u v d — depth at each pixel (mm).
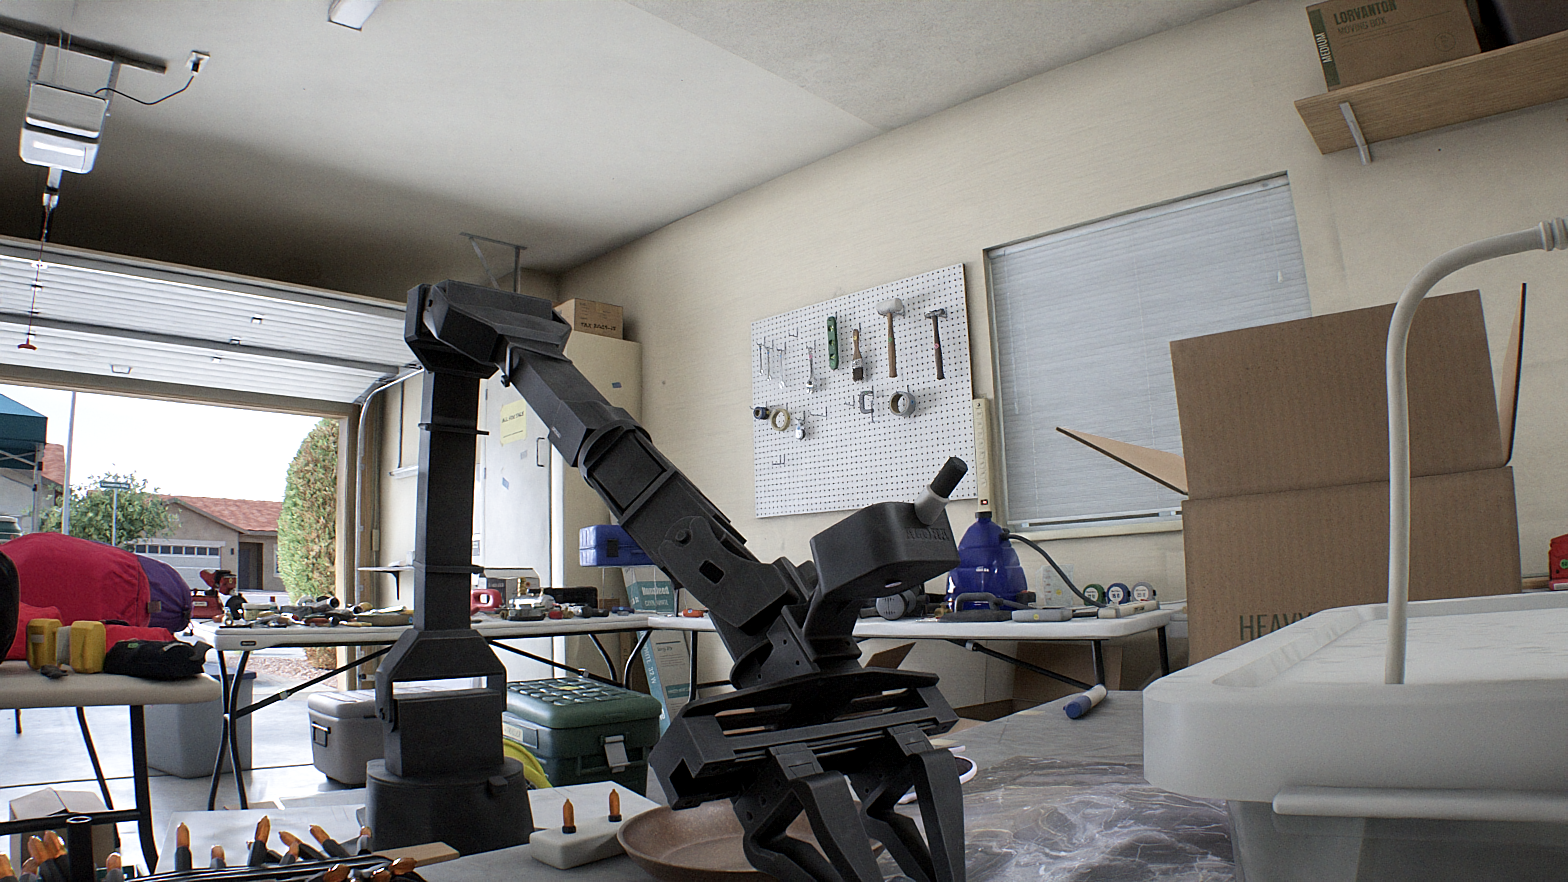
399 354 5420
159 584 1913
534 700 3093
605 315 4743
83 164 2485
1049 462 3222
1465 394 513
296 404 6147
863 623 2610
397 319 4585
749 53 3142
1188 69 2881
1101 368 3106
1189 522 646
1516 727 156
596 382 4593
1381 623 397
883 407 3670
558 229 4765
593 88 3327
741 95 3450
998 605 2419
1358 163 2466
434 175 3975
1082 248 3186
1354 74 2146
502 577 3574
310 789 3273
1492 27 2065
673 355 4654
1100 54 3124
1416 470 537
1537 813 143
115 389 5145
